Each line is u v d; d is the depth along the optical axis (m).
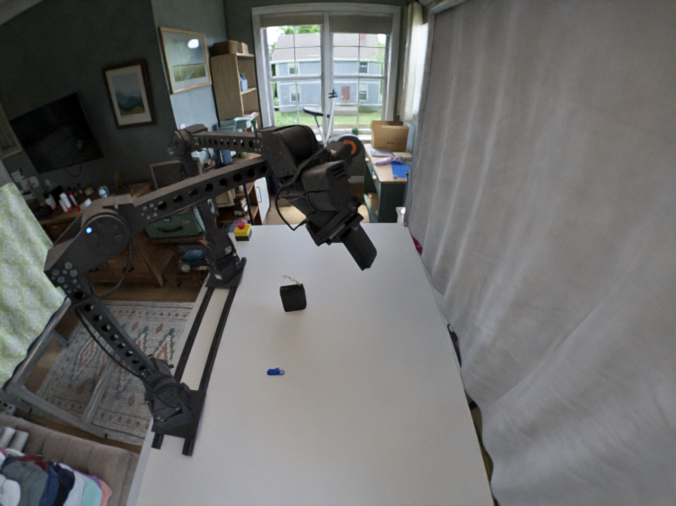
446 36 0.673
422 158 1.019
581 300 0.320
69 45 1.072
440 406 0.623
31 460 0.432
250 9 2.124
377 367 0.723
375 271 1.033
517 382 0.466
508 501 0.387
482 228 0.622
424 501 0.443
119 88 1.359
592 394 0.267
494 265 0.586
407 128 2.451
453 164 0.765
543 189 0.385
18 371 0.662
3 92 1.100
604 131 0.240
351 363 0.734
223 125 2.251
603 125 0.239
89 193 1.779
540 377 0.389
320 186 0.374
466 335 0.720
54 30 0.967
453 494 0.448
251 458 0.518
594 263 0.293
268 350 0.761
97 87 1.329
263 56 2.509
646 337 0.196
